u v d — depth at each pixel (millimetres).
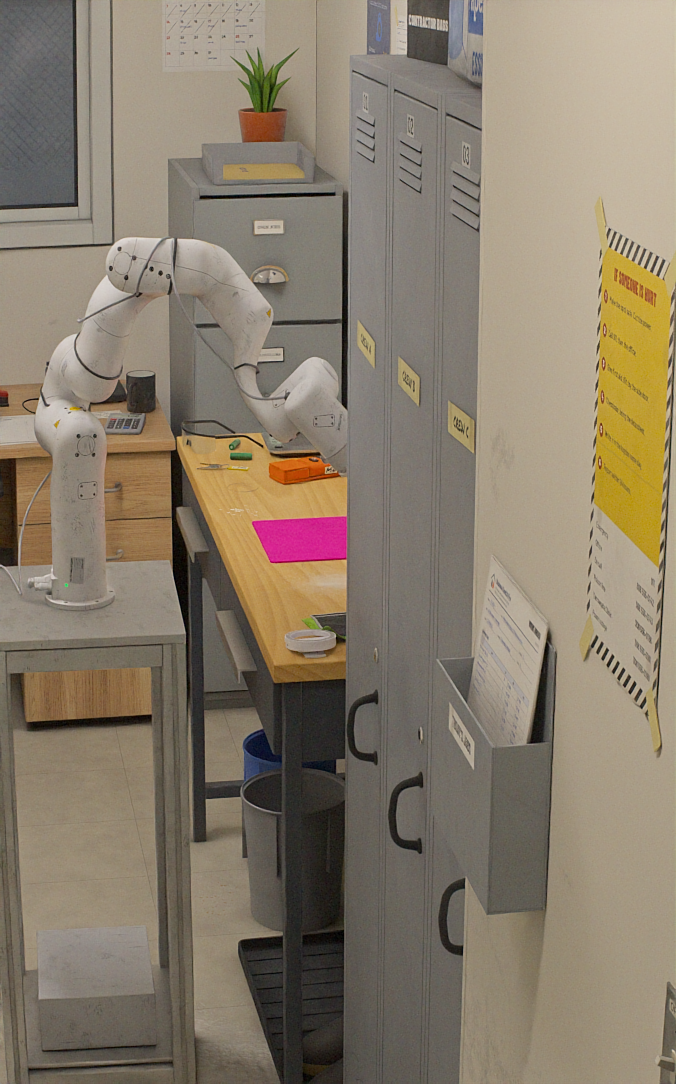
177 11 5779
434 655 2699
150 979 3766
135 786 5220
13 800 3886
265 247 5375
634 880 1822
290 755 3429
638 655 1781
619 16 1751
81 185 5914
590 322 1883
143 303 3538
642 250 1721
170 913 3612
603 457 1856
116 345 3516
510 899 2100
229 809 5098
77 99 5848
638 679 1784
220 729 5576
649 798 1773
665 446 1689
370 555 3093
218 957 4390
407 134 2715
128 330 3528
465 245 2439
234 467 4454
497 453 2234
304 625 3537
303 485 4338
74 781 5243
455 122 2457
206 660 5635
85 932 3933
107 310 3501
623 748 1841
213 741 5498
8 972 3596
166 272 3384
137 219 5916
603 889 1915
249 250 5369
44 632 3480
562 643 2020
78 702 5534
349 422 3214
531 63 2028
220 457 4541
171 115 5856
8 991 3605
